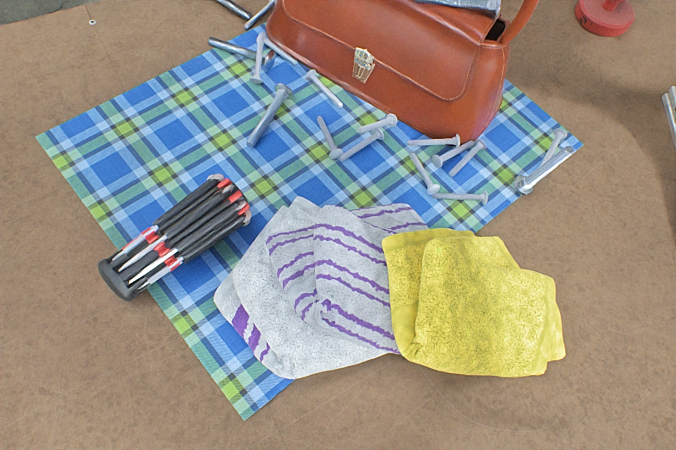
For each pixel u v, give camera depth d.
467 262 0.435
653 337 0.495
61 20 0.598
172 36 0.604
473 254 0.472
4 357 0.430
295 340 0.418
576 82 0.634
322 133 0.559
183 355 0.445
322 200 0.522
